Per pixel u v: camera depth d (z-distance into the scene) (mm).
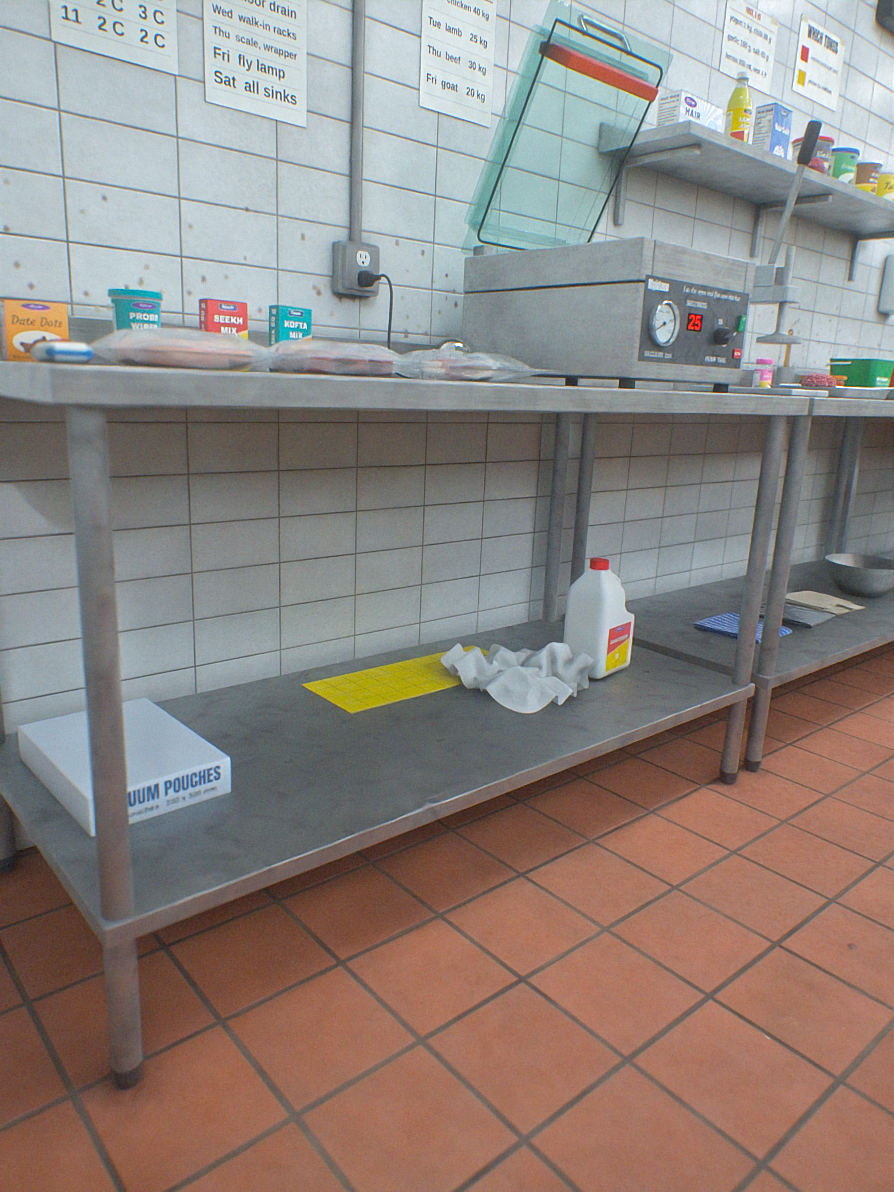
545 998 1269
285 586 1846
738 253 2675
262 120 1589
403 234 1847
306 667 1930
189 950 1338
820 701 2556
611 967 1343
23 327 1262
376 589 2014
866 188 2722
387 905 1475
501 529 2247
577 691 1842
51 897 1455
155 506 1617
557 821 1785
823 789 1984
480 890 1531
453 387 1138
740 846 1719
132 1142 1003
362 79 1704
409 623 2106
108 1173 963
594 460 2435
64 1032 1163
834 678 2771
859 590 2819
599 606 1868
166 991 1248
